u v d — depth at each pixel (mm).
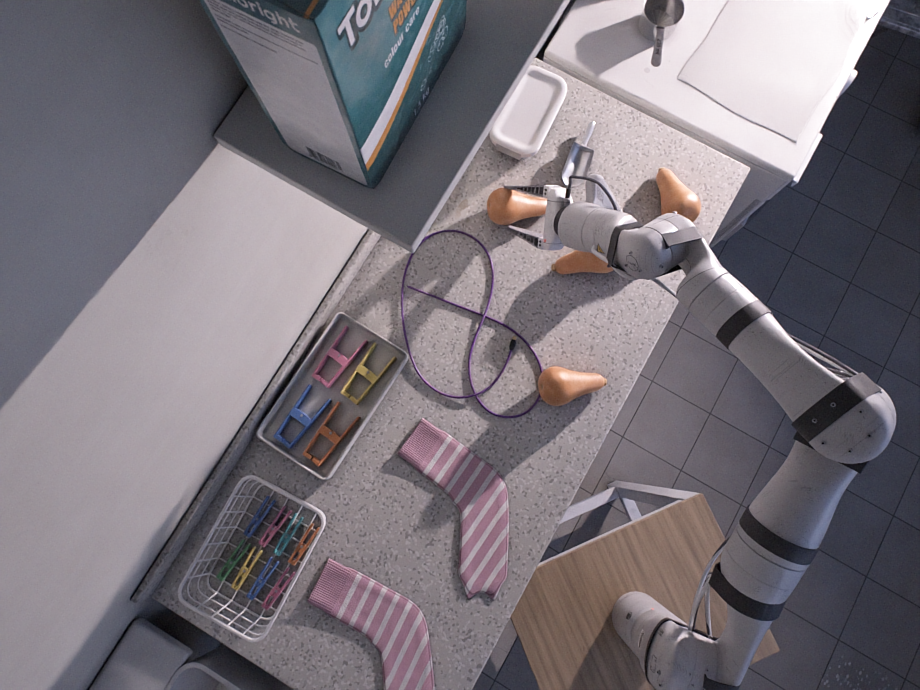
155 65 505
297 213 867
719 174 1229
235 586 1082
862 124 2197
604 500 1840
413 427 1143
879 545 1945
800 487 822
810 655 1889
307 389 1136
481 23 630
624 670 1189
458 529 1111
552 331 1174
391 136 569
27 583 737
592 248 950
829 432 746
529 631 1202
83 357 612
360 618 1080
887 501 1968
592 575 1220
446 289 1190
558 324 1177
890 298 2085
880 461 1990
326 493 1123
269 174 747
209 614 1088
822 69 1299
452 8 564
